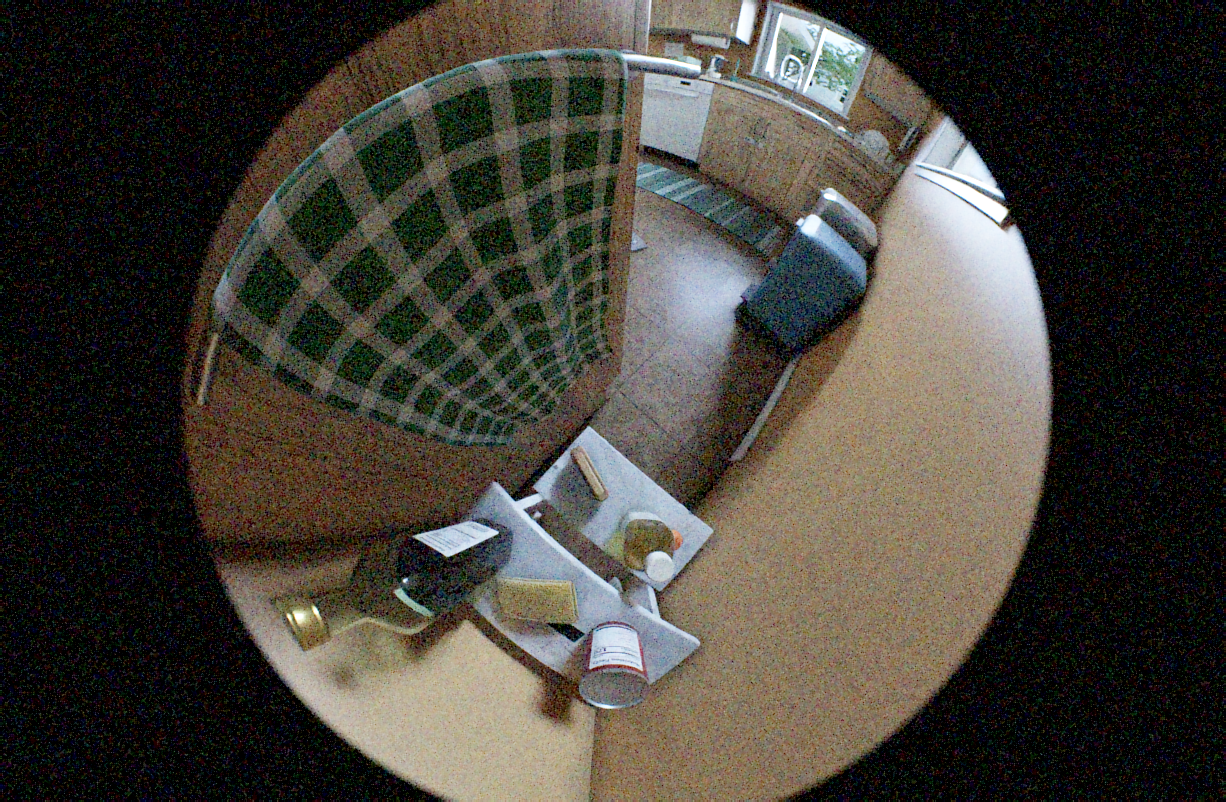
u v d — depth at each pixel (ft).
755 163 3.423
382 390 0.332
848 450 0.972
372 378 0.299
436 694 0.279
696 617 1.006
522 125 0.184
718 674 0.535
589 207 0.432
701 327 3.132
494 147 0.191
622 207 0.757
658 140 4.338
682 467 2.610
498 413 0.806
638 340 3.048
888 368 0.922
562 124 0.224
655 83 2.622
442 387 0.493
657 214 3.911
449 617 0.736
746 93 1.891
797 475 1.308
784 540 0.981
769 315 2.678
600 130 0.268
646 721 0.441
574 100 0.188
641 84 0.308
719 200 4.237
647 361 2.966
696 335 3.092
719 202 4.203
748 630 0.664
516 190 0.272
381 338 0.273
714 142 3.573
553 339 0.681
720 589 1.079
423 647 0.458
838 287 1.659
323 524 0.408
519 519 0.947
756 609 0.744
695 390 2.871
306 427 0.289
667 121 3.634
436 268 0.283
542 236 0.384
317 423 0.323
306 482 0.316
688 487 2.546
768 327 2.829
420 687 0.260
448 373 0.468
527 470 2.284
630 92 0.324
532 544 0.917
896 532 0.399
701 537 1.658
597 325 0.935
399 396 0.382
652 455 2.646
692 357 2.996
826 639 0.340
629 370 2.928
